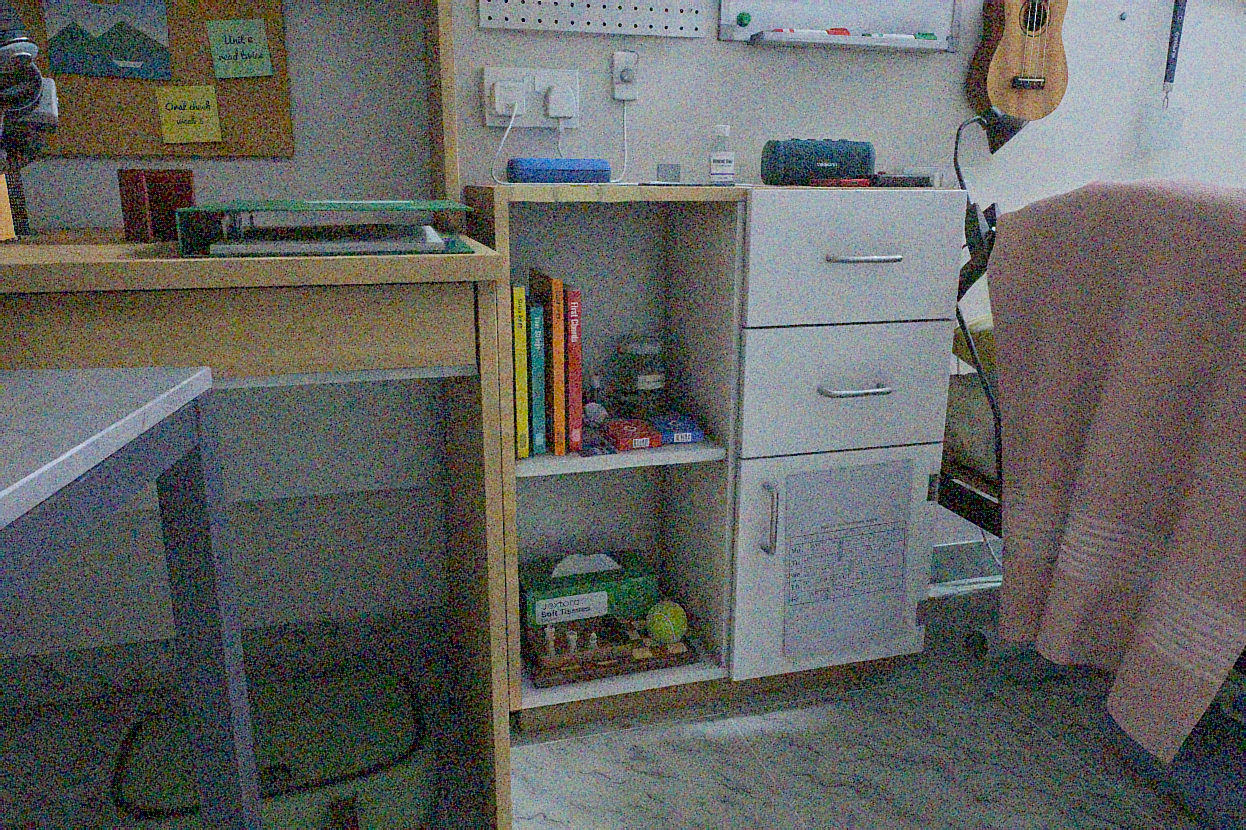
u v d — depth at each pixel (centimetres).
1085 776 127.0
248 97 129.4
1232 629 98.4
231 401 131.2
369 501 150.4
